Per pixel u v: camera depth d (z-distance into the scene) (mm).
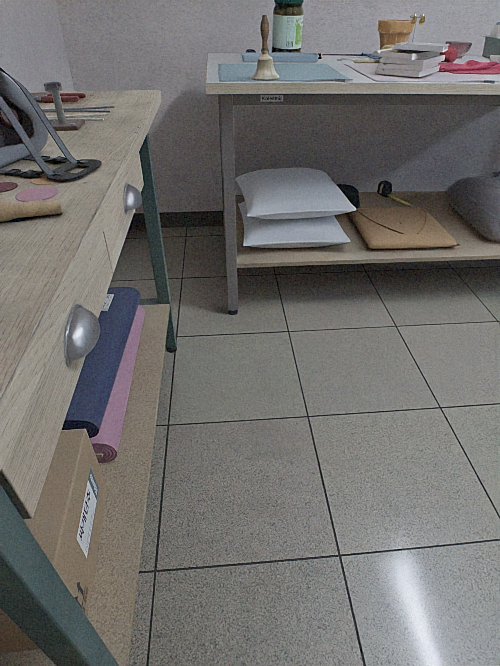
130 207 868
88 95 1095
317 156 2305
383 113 2198
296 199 1630
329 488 1189
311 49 1998
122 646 708
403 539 1077
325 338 1701
